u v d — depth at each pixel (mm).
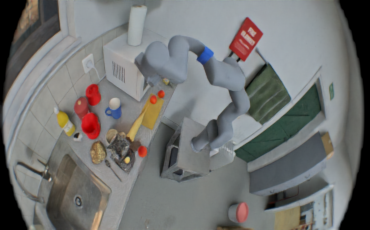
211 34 757
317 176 829
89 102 538
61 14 146
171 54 302
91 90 510
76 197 348
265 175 1570
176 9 693
